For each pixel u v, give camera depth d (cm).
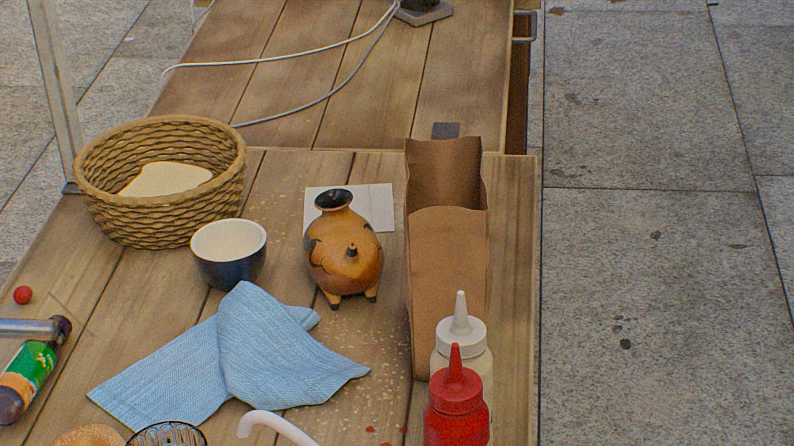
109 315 143.9
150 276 150.4
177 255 154.1
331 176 169.2
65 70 162.2
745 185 330.3
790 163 339.1
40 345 132.2
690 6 433.8
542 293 292.4
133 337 140.1
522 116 236.6
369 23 213.8
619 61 398.3
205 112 187.5
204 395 130.6
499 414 126.7
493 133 178.2
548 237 312.7
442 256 123.2
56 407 130.3
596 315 284.3
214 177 161.7
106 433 122.5
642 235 311.8
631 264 301.1
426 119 182.7
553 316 284.6
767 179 332.5
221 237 149.5
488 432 106.3
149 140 180.6
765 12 427.1
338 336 138.8
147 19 443.5
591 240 310.8
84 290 148.4
